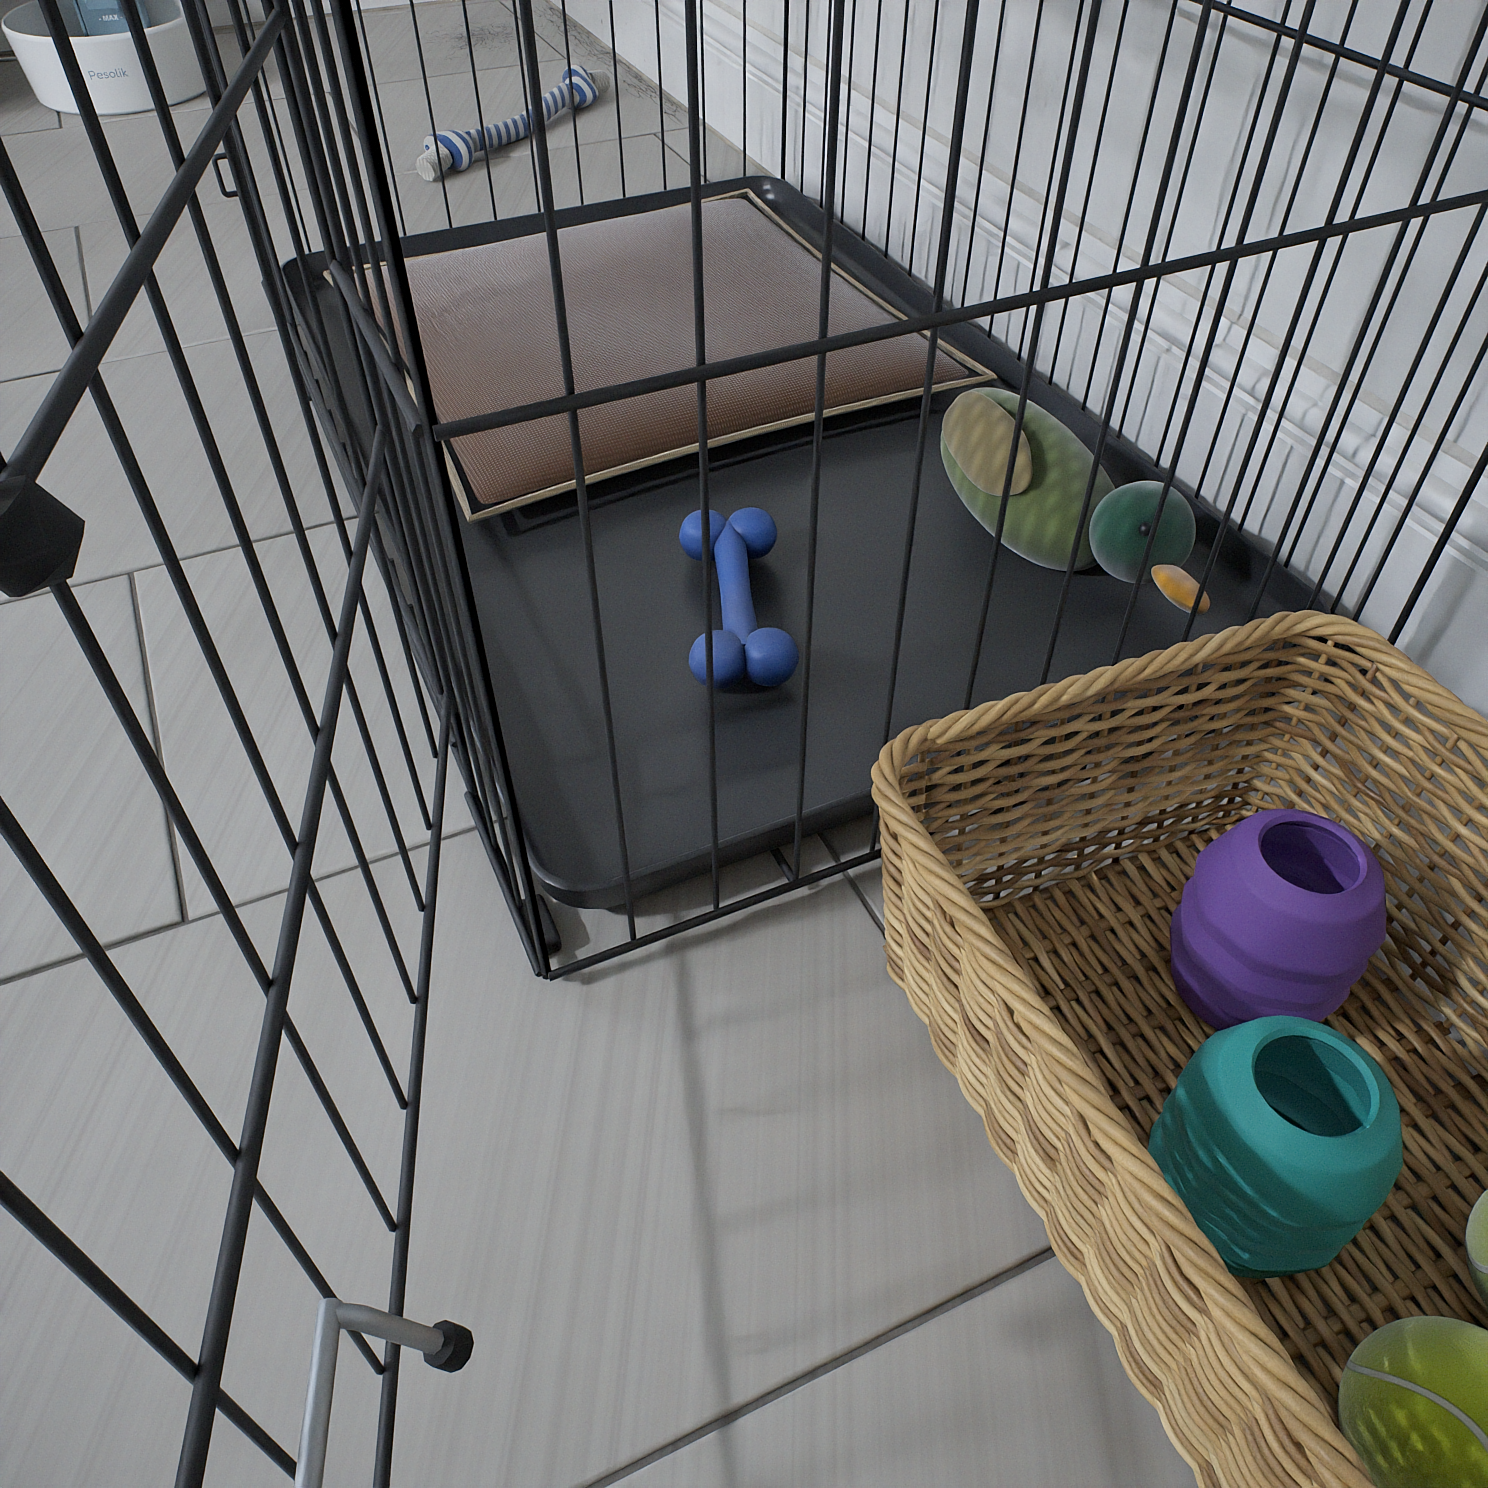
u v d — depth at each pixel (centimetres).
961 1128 49.0
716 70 127.1
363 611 41.7
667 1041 51.9
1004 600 71.3
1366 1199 38.4
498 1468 40.4
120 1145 48.5
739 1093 50.1
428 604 51.7
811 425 85.5
